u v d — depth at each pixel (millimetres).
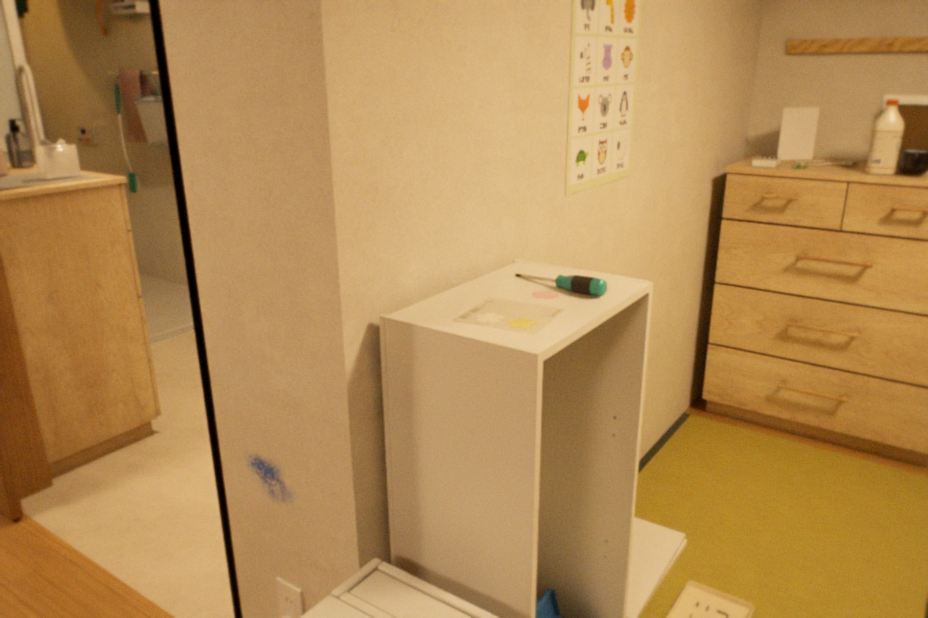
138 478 2344
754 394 2585
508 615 1169
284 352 1215
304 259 1122
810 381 2459
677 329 2495
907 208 2121
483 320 1123
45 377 2257
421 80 1157
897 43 2399
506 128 1385
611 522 1500
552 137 1537
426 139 1195
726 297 2548
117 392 2465
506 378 1037
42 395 2260
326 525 1282
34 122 2865
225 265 1245
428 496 1202
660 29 1899
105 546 2014
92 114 4483
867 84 2495
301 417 1238
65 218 2217
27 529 2092
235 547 1490
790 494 2221
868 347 2325
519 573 1129
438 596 1100
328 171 1040
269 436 1309
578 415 1474
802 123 2541
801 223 2339
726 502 2184
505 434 1068
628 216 1955
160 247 4449
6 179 2306
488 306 1189
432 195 1236
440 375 1111
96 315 2355
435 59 1176
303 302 1151
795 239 2363
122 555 1976
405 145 1155
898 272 2217
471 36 1243
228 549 1509
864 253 2257
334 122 1022
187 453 2492
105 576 1895
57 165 2285
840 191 2249
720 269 2533
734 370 2604
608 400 1423
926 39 2351
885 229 2206
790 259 2389
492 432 1081
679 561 1929
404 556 1282
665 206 2175
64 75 4546
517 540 1112
